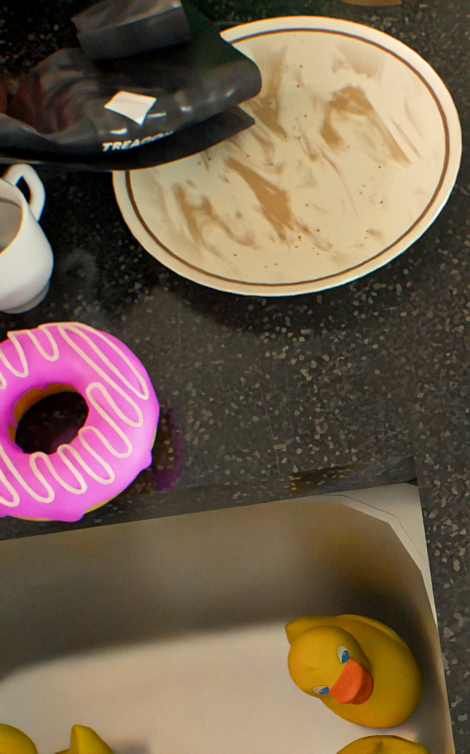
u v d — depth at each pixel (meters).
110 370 0.434
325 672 0.507
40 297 0.486
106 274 0.493
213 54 0.505
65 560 0.506
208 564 0.536
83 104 0.463
